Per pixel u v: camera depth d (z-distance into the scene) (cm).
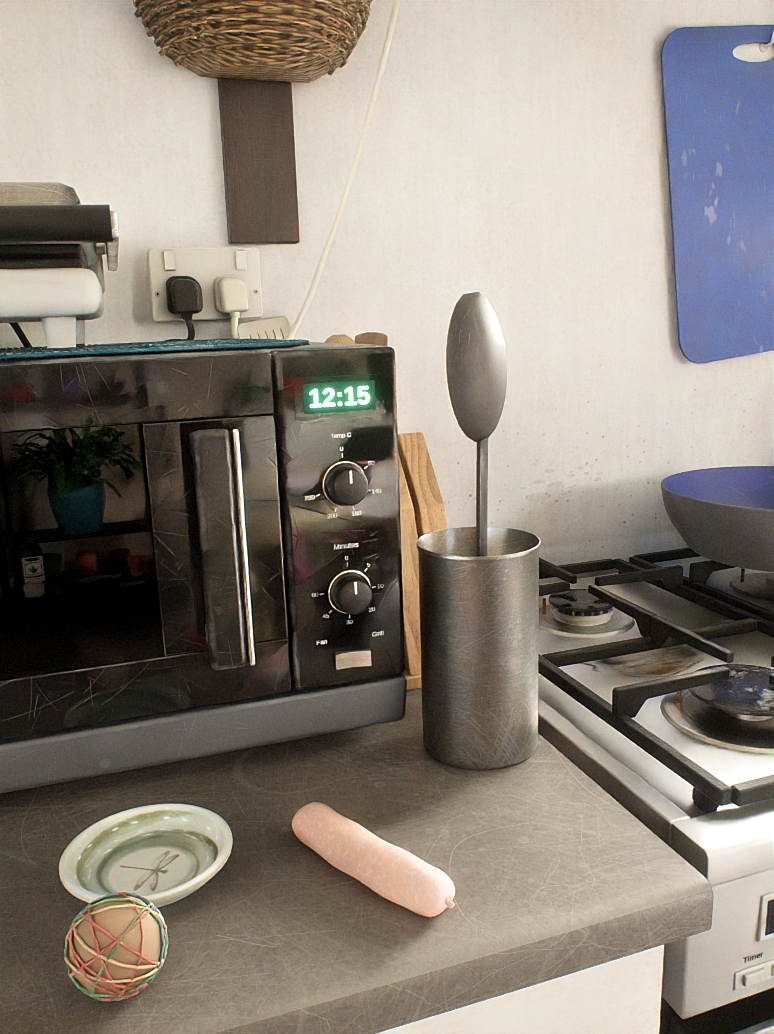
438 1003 43.2
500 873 49.8
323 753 64.6
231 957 43.7
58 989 41.8
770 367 119.9
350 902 47.7
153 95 87.5
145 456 55.0
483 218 101.8
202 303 89.2
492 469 108.7
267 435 57.2
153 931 40.9
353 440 59.3
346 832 49.8
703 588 96.0
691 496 111.1
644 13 103.4
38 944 45.0
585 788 58.5
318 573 60.3
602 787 61.7
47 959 43.9
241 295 88.9
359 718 64.0
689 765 58.1
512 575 58.5
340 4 81.4
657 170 108.1
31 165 85.1
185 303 87.2
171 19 80.0
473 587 58.2
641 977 51.7
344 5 82.0
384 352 58.8
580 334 109.0
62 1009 40.6
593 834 53.3
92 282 57.7
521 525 111.6
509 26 98.3
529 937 44.7
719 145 108.9
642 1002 52.2
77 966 39.7
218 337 94.4
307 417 57.8
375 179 96.7
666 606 97.3
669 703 72.2
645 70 104.9
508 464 109.3
